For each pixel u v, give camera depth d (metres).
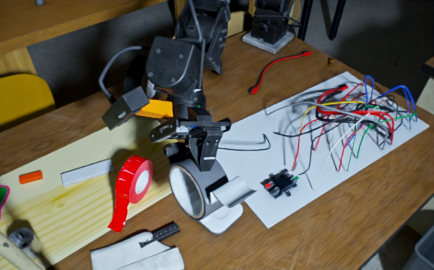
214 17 0.568
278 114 0.931
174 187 0.574
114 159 0.821
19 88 1.043
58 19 1.272
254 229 0.703
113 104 0.500
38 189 0.761
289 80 1.040
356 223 0.714
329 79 1.045
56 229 0.696
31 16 1.284
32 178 0.768
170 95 0.556
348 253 0.670
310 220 0.718
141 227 0.703
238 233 0.696
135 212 0.724
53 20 1.266
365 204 0.746
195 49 0.496
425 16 2.863
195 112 0.521
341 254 0.668
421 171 0.809
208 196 0.508
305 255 0.666
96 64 2.352
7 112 1.064
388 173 0.804
